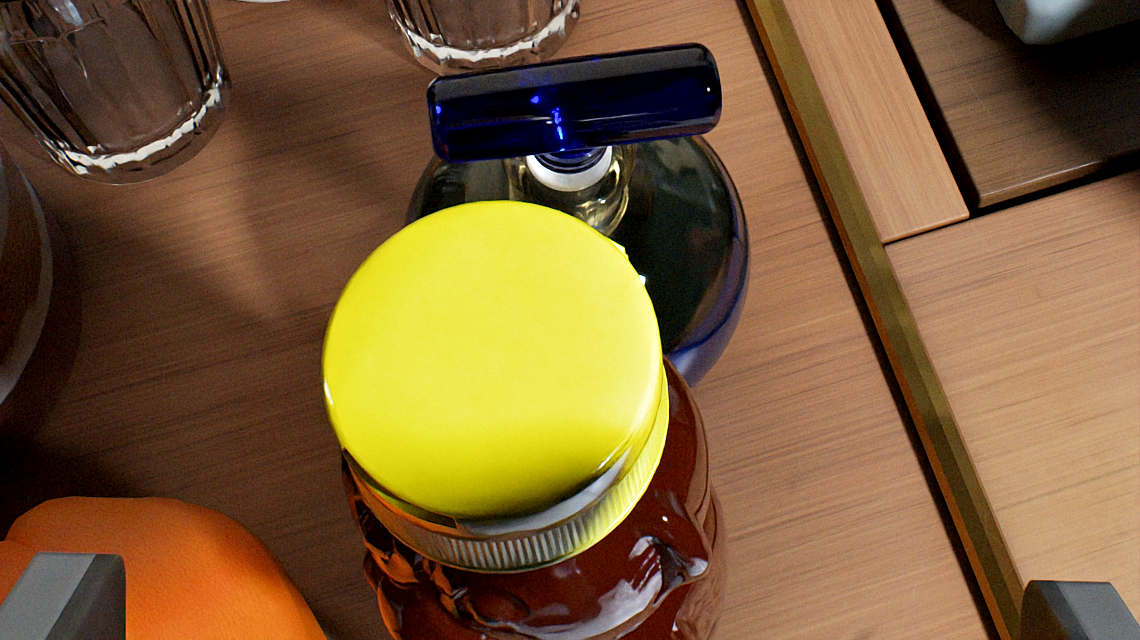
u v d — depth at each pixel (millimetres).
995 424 359
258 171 394
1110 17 392
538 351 216
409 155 395
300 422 365
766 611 342
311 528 354
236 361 372
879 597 343
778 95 400
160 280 382
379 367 216
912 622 340
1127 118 393
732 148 393
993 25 406
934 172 388
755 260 380
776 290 376
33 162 397
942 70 400
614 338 217
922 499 352
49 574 151
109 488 359
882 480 355
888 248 379
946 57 402
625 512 225
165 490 358
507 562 220
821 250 380
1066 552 345
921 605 342
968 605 342
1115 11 390
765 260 379
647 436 217
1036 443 356
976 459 355
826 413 362
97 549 281
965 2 409
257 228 387
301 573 349
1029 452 355
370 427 212
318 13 415
